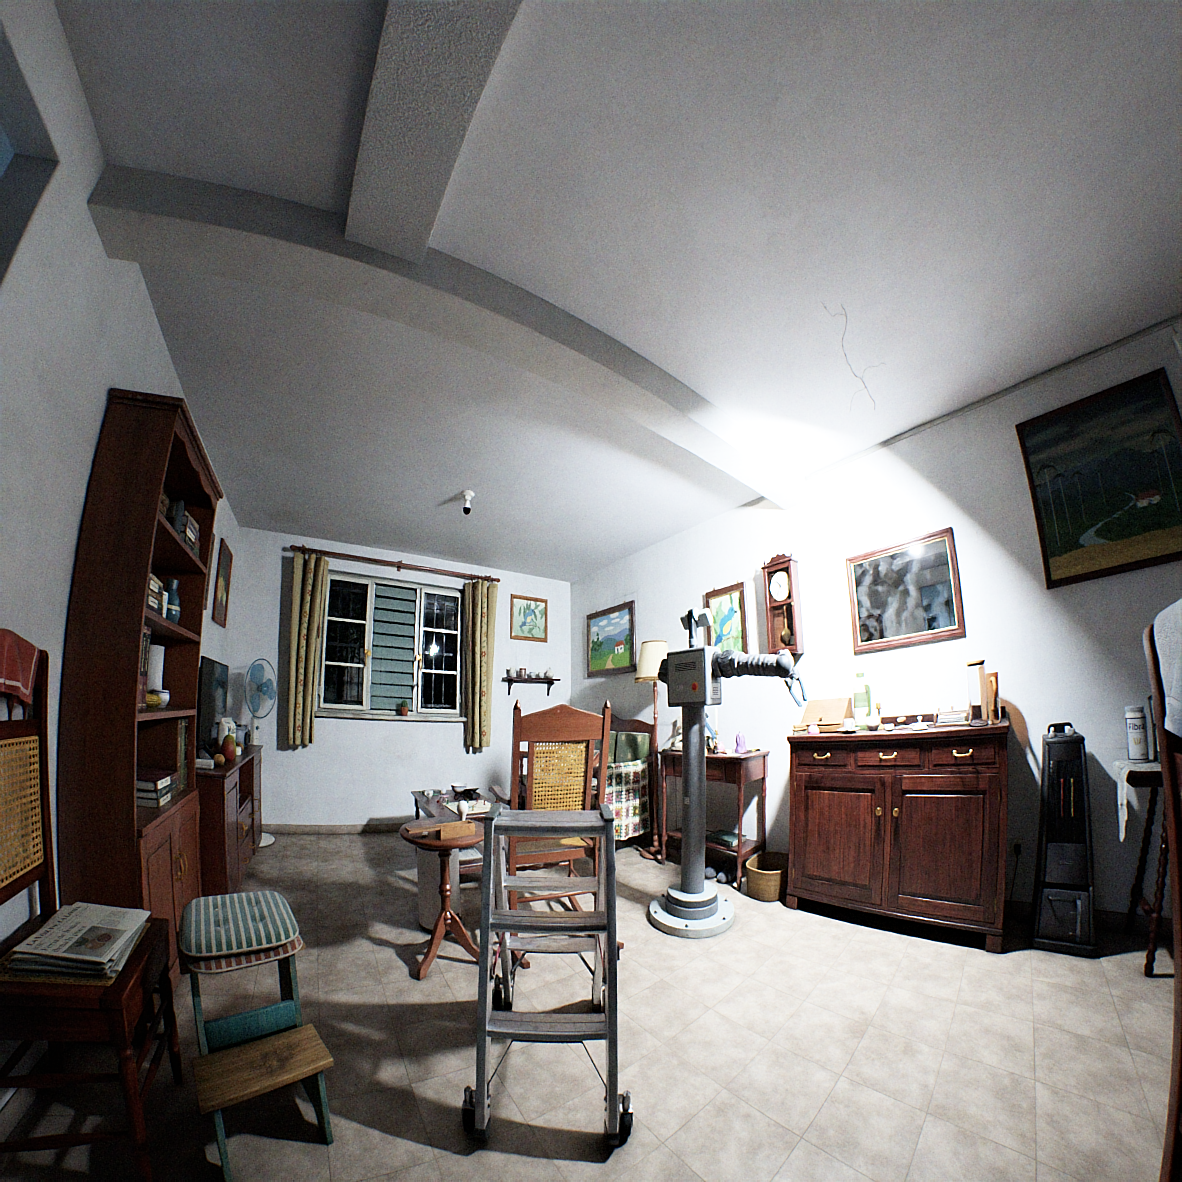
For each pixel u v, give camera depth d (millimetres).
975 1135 535
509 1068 1186
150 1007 847
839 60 630
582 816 1358
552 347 1558
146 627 1155
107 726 923
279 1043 829
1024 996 824
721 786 3171
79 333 751
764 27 622
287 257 1047
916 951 1356
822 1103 845
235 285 1231
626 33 696
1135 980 598
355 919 2107
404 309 1337
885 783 1739
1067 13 321
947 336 1310
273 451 2354
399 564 4124
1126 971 645
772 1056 1097
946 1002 999
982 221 825
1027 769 1309
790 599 2664
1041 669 1294
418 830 1715
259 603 3444
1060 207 651
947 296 1138
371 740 3895
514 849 2003
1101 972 706
